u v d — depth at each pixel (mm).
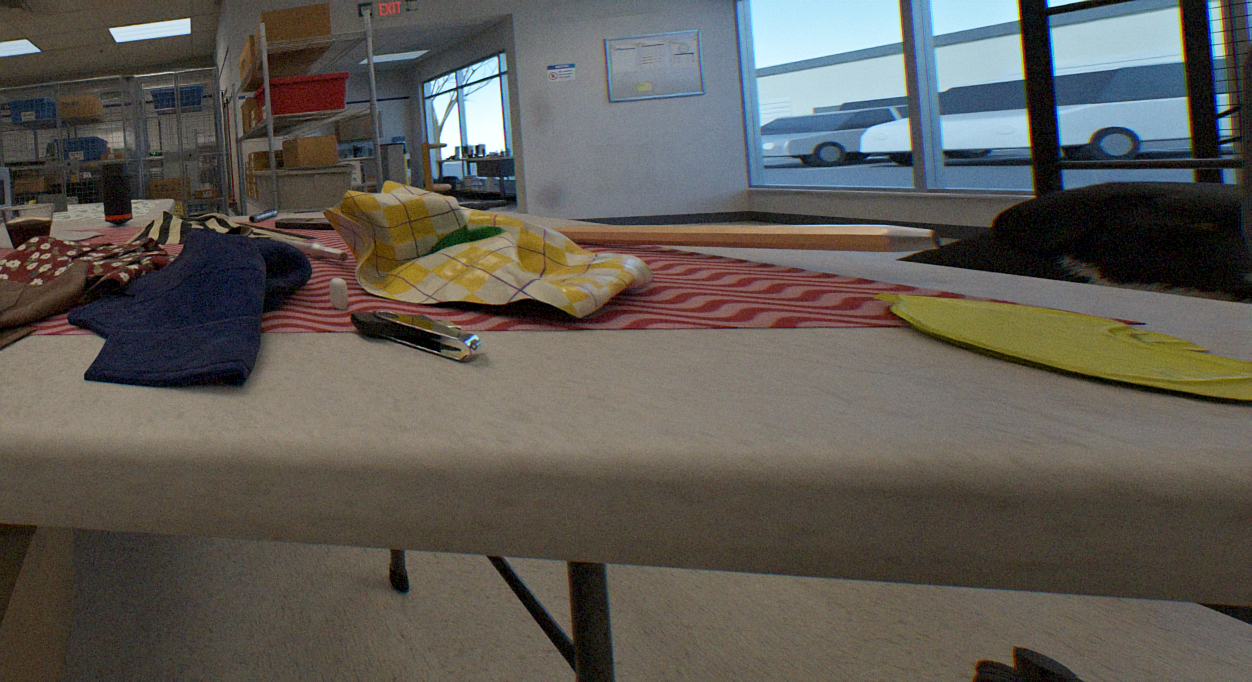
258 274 252
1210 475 111
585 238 403
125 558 819
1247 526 108
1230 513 108
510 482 134
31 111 3317
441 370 189
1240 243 600
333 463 144
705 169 3621
